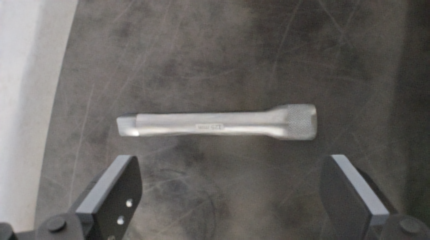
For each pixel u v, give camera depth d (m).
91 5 0.189
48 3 0.219
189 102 0.175
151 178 0.176
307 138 0.147
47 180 0.188
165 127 0.159
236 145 0.169
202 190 0.171
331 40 0.163
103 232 0.075
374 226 0.068
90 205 0.075
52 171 0.188
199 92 0.174
